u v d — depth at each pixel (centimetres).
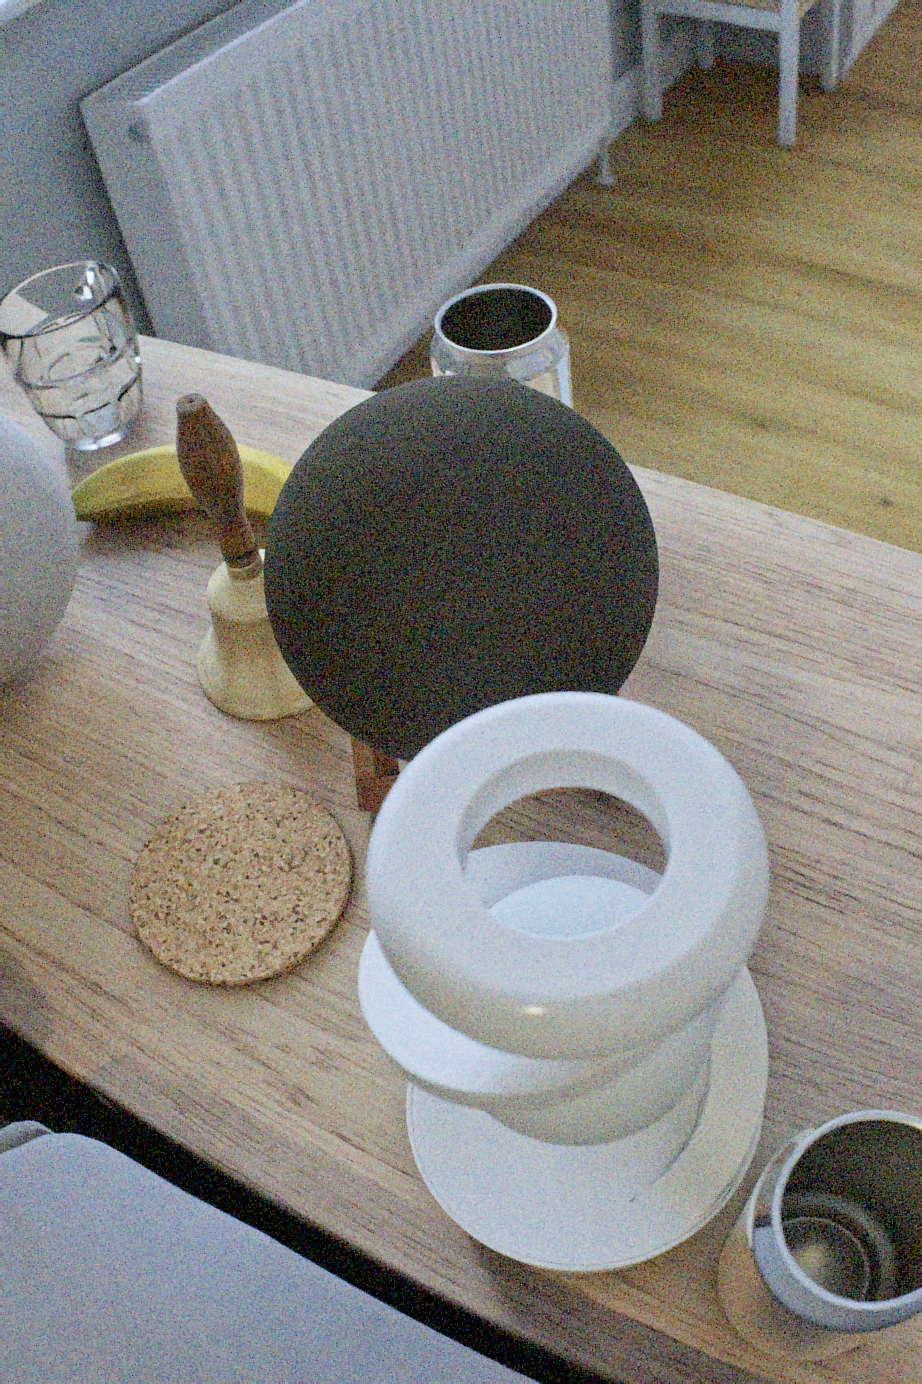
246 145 134.0
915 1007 42.7
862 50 276.7
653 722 26.3
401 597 37.5
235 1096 43.8
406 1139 42.1
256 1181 41.6
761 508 60.2
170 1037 45.7
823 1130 28.9
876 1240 36.8
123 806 53.1
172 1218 34.4
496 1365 32.5
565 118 201.9
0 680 52.6
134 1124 54.3
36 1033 46.3
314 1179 41.4
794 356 193.1
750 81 266.0
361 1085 43.6
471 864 35.1
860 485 172.1
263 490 61.3
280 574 40.5
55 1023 46.5
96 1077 44.8
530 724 26.6
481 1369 31.6
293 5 130.2
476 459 37.7
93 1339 29.8
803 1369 34.7
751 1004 36.6
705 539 59.3
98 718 56.6
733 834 24.2
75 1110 99.1
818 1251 36.5
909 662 53.0
